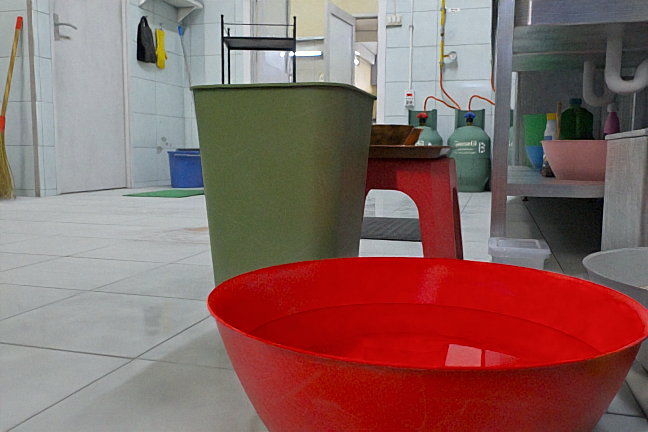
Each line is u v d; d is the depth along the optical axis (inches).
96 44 154.61
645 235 38.48
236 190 32.59
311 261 29.12
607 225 49.55
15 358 30.55
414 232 78.09
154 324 36.67
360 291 29.67
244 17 186.97
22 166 136.27
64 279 49.23
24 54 132.98
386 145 40.55
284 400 17.50
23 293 44.32
